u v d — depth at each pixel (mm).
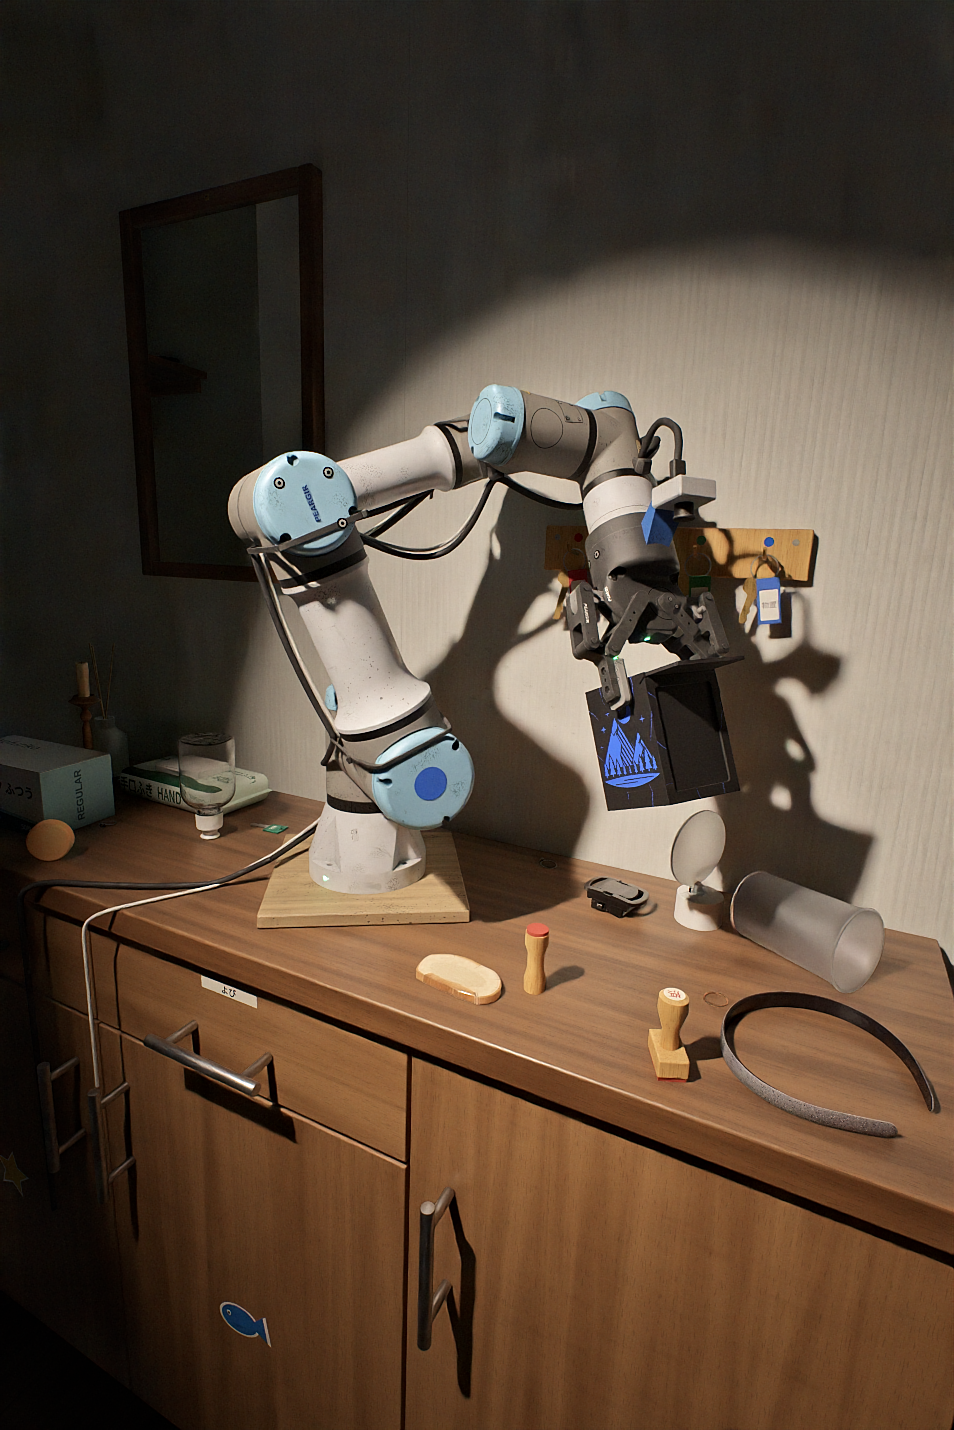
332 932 680
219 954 650
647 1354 533
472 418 616
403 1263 634
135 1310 854
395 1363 662
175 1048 660
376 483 652
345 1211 655
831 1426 477
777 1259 473
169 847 857
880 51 615
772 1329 484
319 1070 636
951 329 628
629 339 747
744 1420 506
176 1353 830
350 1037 612
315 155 869
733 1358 501
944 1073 519
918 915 724
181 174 962
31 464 1204
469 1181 581
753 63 657
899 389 652
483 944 669
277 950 645
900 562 676
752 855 787
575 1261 548
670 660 789
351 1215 652
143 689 1181
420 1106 590
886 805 719
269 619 1034
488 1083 554
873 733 712
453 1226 598
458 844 899
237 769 1035
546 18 727
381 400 889
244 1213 724
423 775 599
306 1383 729
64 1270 915
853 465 679
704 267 704
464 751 613
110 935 740
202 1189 748
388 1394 675
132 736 1215
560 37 725
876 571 686
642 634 588
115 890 746
